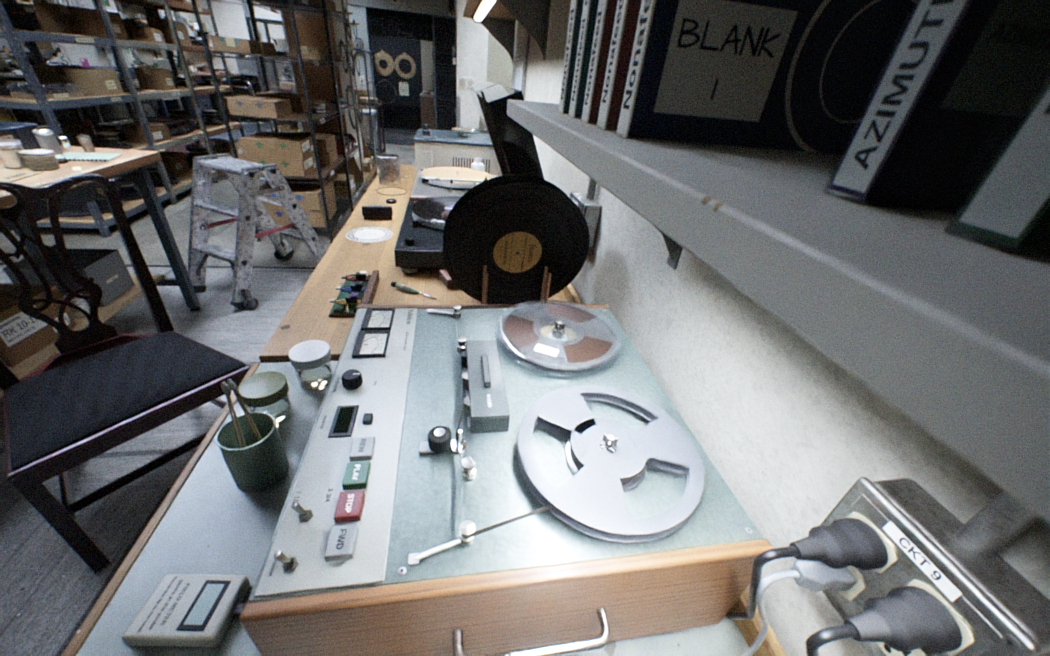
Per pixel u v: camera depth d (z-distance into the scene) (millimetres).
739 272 110
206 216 2411
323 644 293
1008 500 229
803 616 390
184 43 4074
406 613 288
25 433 1008
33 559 1171
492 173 1927
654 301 667
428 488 353
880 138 126
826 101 249
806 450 385
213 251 2361
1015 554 243
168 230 2095
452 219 741
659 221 151
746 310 460
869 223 112
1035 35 111
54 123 2660
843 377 348
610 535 322
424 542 313
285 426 587
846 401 345
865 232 103
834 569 292
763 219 106
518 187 714
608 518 323
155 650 359
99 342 1288
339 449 378
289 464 533
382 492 344
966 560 242
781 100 244
